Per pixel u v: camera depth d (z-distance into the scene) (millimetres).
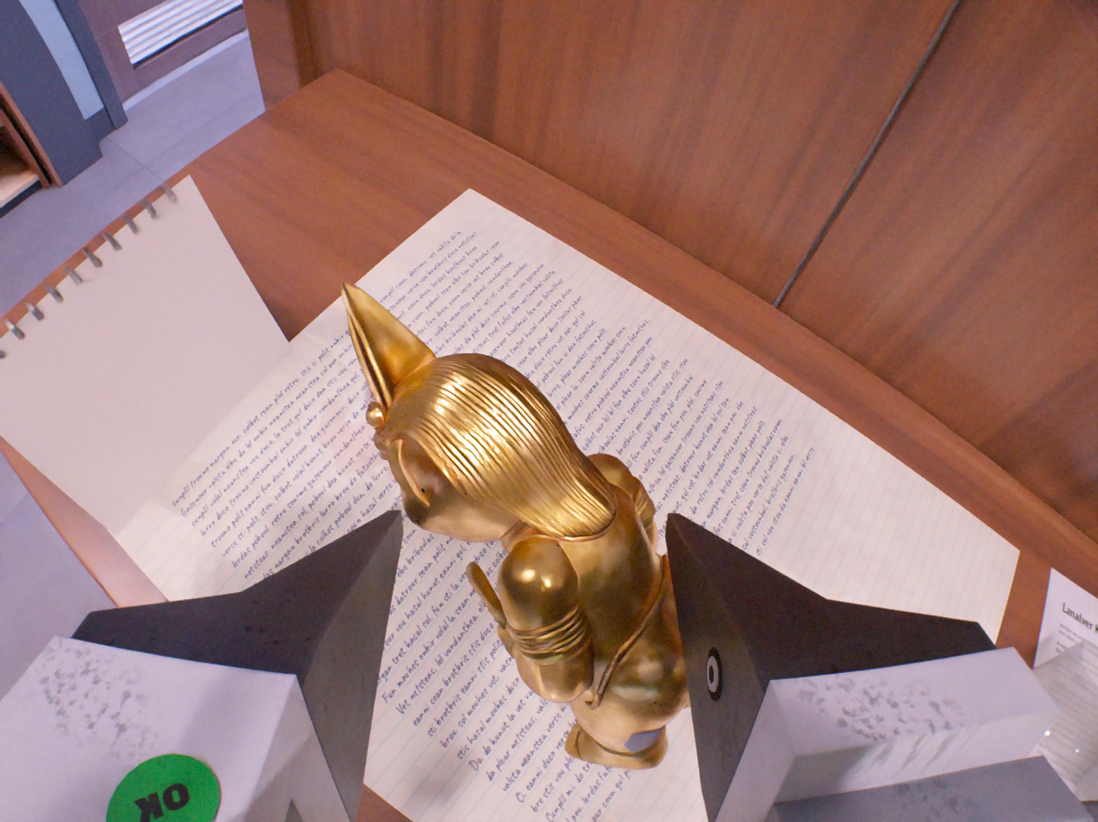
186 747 56
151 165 1612
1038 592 306
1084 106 193
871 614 83
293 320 340
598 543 114
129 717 58
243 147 407
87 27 1390
